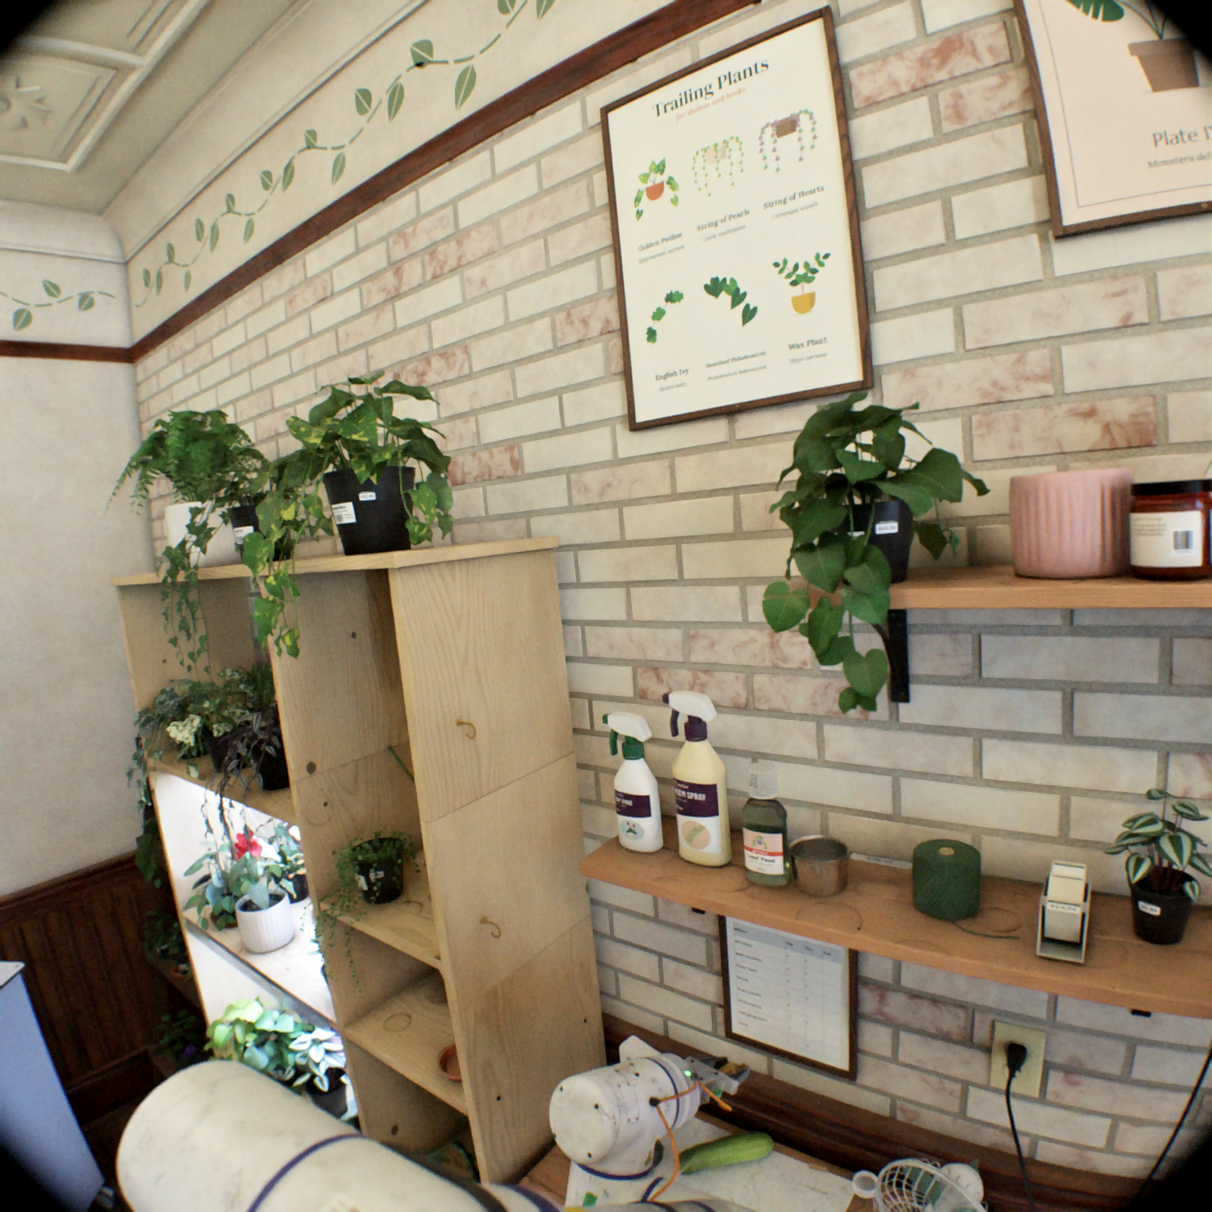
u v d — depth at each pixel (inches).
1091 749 31.77
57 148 66.03
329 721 50.08
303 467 41.76
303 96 60.51
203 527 48.58
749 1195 39.93
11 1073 59.95
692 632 44.30
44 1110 63.04
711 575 42.88
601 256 44.38
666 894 38.47
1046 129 28.47
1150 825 27.40
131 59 54.93
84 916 84.96
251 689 61.14
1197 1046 29.65
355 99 56.74
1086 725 31.80
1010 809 34.38
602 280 44.66
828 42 33.41
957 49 30.33
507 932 43.83
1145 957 26.83
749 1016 45.45
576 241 45.28
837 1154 42.25
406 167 53.08
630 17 40.43
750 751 43.13
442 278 53.27
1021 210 30.20
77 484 86.35
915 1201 32.66
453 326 53.14
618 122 41.78
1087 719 31.74
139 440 92.63
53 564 84.11
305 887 65.74
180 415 60.20
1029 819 33.87
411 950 42.52
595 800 51.34
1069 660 31.93
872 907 34.15
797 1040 43.45
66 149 66.98
